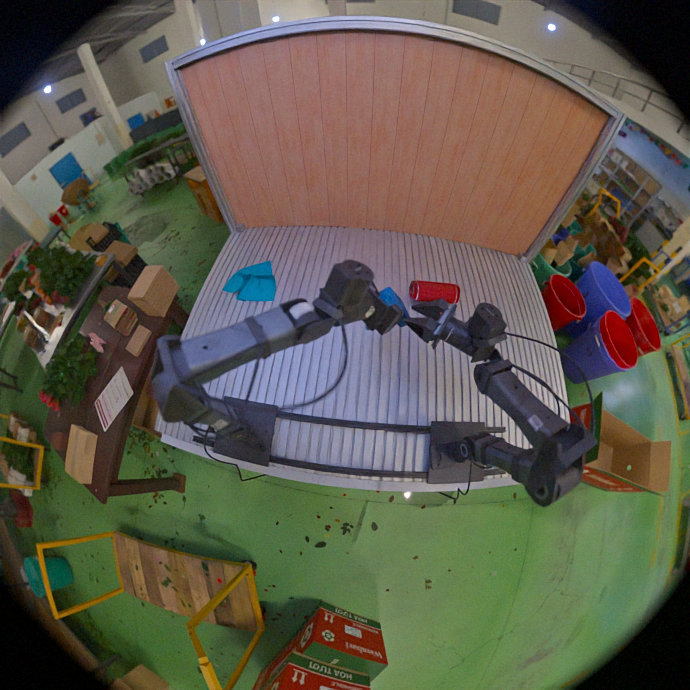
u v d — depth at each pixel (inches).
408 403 27.75
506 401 13.84
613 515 36.17
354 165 29.23
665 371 55.92
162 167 109.61
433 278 35.45
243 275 34.80
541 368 28.51
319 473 24.45
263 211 38.62
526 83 11.49
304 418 26.53
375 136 24.41
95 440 28.59
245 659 18.01
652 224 78.64
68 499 42.35
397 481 23.96
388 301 22.83
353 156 27.82
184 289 80.26
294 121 22.94
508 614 29.99
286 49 13.24
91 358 33.78
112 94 210.57
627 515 33.88
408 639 31.05
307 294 35.08
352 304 16.45
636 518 31.53
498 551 41.00
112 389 33.55
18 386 61.77
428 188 30.85
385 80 16.74
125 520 43.89
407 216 36.82
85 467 24.76
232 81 16.42
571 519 40.46
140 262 70.48
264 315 14.19
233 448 24.63
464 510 47.76
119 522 43.15
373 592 39.39
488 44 8.71
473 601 34.77
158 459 53.97
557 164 19.38
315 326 14.99
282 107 20.88
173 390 9.66
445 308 19.92
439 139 22.95
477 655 23.96
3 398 57.00
